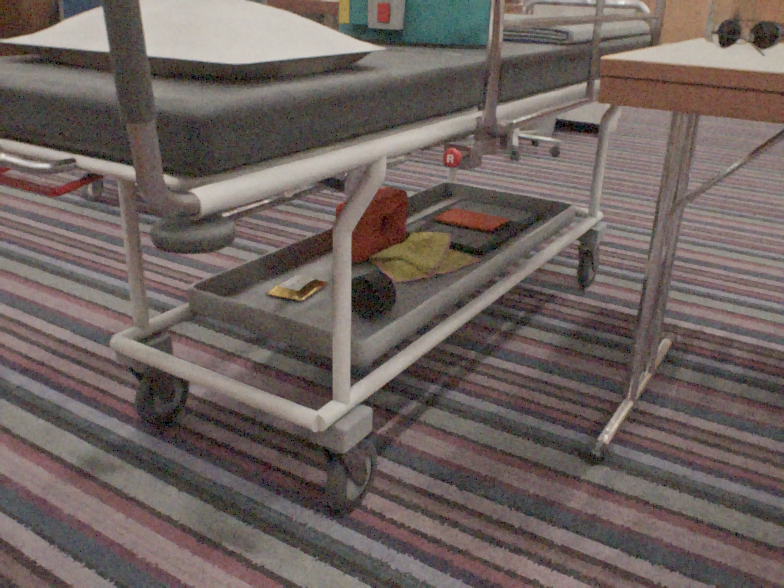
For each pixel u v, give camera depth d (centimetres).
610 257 249.4
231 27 88.6
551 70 146.2
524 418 154.7
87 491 128.6
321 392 162.2
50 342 180.3
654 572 114.4
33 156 87.6
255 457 139.5
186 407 154.9
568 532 122.5
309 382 166.1
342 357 111.9
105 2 59.0
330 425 113.8
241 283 155.0
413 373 171.3
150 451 140.2
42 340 181.2
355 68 102.9
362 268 166.6
